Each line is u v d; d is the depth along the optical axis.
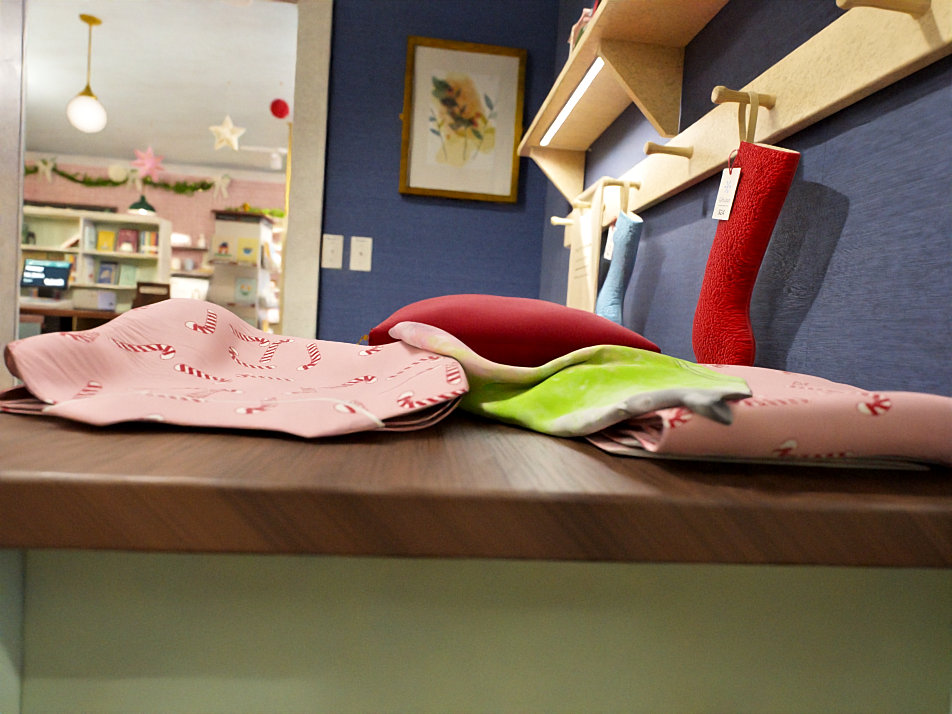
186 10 3.502
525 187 2.187
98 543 0.276
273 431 0.412
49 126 5.990
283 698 0.339
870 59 0.573
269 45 3.884
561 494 0.301
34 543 0.273
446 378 0.454
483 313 0.855
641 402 0.380
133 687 0.330
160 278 5.185
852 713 0.380
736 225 0.700
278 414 0.402
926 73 0.540
